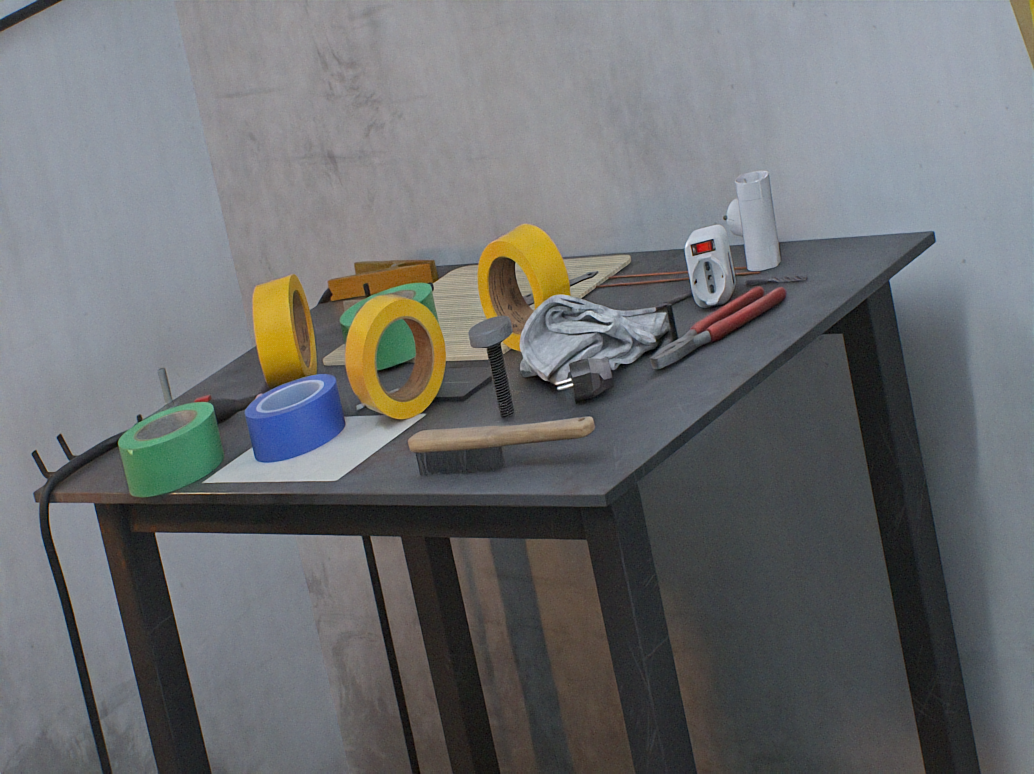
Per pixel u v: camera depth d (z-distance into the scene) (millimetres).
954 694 3786
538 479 3352
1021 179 3651
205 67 4574
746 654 4172
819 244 3793
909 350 3836
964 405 3803
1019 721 3888
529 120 4160
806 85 3826
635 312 3689
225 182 4617
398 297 3687
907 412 3724
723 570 4156
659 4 3949
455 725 4391
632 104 4028
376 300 3698
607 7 4009
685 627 4235
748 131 3910
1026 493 3778
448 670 4368
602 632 4348
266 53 4475
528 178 4193
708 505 4141
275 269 4597
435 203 4328
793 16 3809
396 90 4316
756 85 3880
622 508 3333
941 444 3845
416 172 4336
